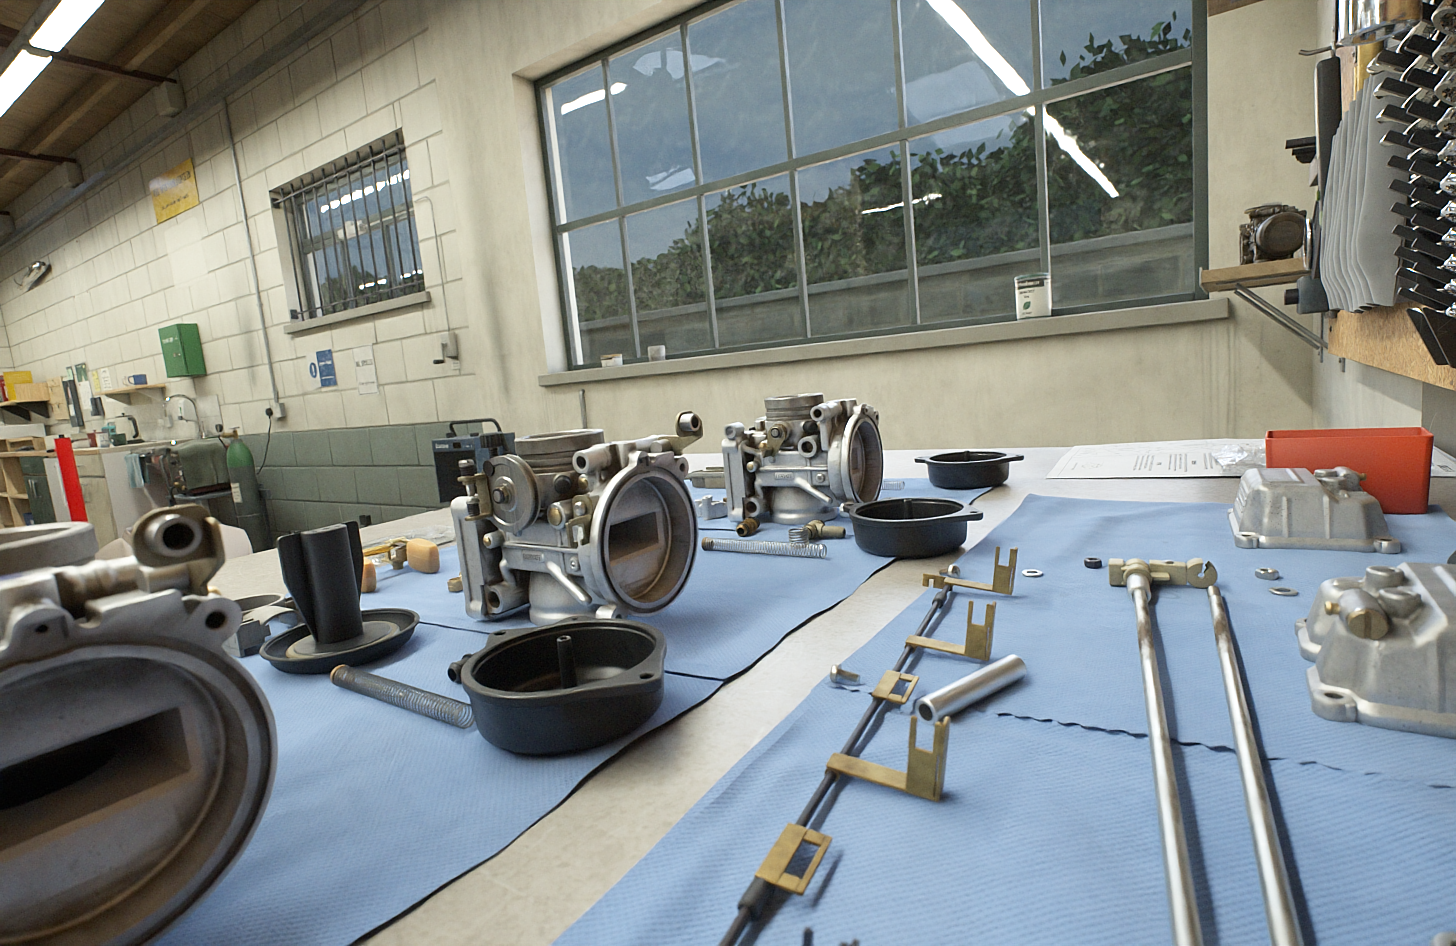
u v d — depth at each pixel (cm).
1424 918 14.4
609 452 35.2
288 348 448.3
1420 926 14.2
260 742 18.1
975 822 18.6
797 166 251.4
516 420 337.2
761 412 261.1
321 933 17.0
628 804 21.2
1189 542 40.9
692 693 28.0
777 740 23.9
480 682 26.8
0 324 789.9
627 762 23.5
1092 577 36.9
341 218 396.9
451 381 360.5
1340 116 87.4
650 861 18.4
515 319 326.8
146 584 16.5
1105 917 15.1
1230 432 183.0
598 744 24.1
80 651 15.2
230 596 50.5
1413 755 19.7
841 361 240.4
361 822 21.4
